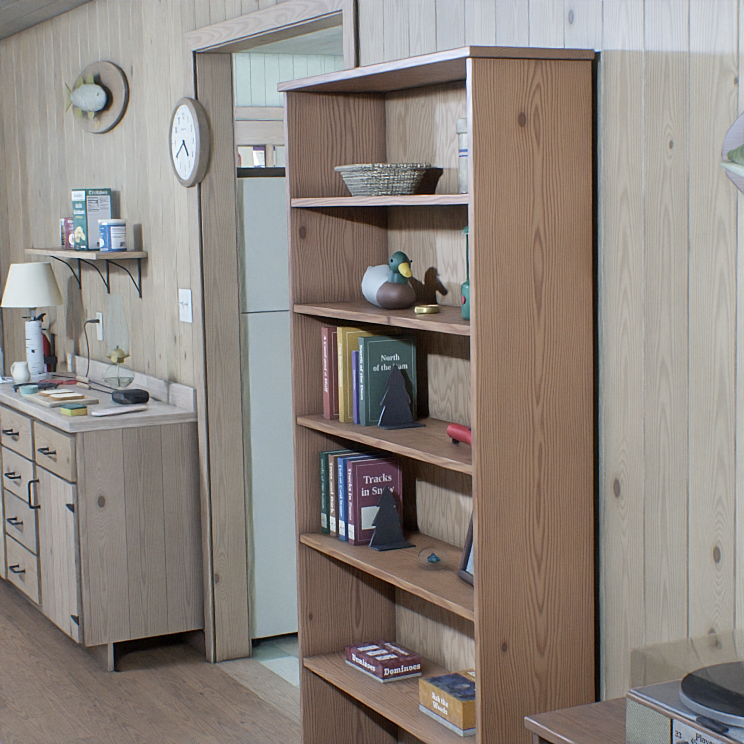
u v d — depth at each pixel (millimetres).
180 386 5371
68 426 5080
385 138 3834
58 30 6498
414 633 3882
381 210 3847
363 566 3509
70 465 5128
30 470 5624
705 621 2883
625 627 3114
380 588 3945
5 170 7500
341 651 3906
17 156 7270
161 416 5222
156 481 5240
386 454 3760
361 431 3515
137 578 5241
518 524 3065
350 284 3826
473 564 3047
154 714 4779
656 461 2983
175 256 5386
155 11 5391
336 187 3785
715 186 2770
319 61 8439
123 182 5852
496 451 3026
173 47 5254
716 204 2771
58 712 4820
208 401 5190
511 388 3029
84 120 6180
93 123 6073
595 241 3113
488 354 2997
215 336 5179
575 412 3104
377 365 3598
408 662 3672
